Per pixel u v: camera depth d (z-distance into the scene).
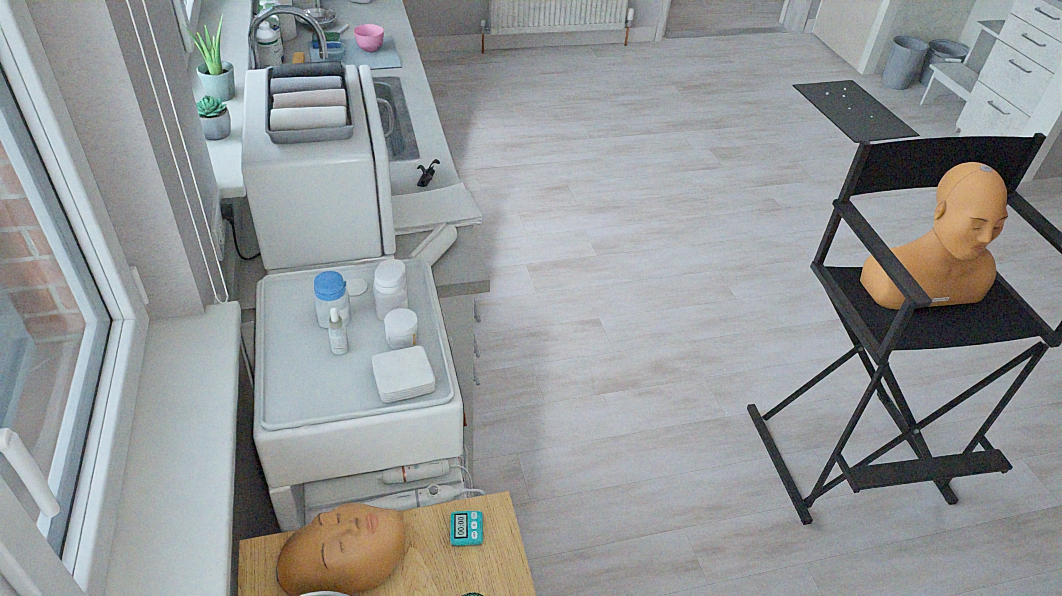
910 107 4.617
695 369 2.904
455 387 1.423
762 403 2.798
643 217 3.613
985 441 2.314
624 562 2.298
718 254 3.438
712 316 3.130
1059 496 2.572
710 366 2.921
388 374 1.395
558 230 3.498
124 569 1.073
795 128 4.339
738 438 2.672
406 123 2.364
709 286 3.269
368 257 1.762
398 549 1.357
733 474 2.558
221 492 1.172
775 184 3.894
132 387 1.231
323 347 1.475
